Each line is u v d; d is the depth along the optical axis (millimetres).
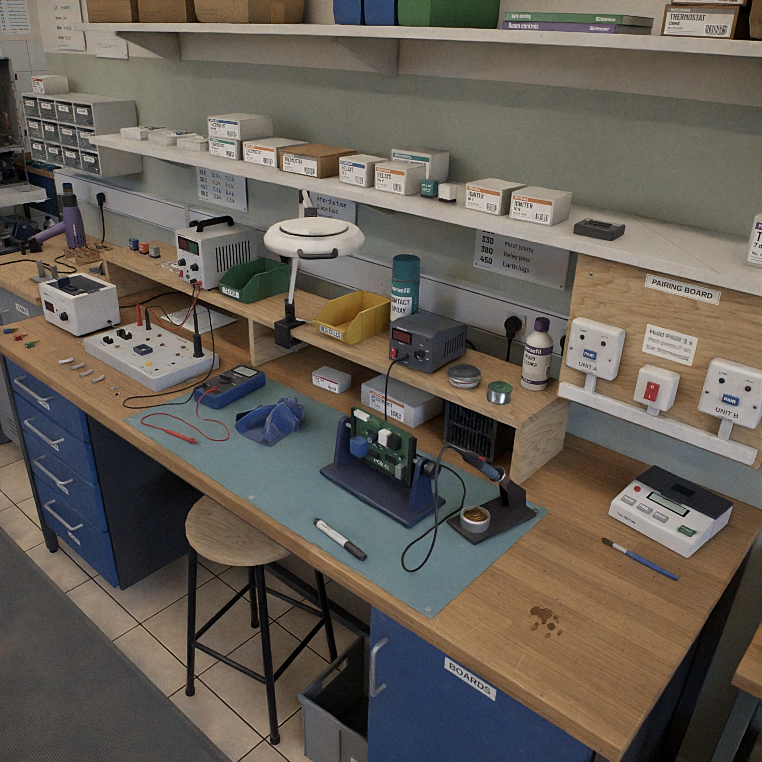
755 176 1199
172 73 2176
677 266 1082
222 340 2054
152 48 2042
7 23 4555
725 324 1077
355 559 1226
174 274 2084
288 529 1297
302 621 2226
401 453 1325
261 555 1623
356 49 1497
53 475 2077
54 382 1805
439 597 1148
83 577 2371
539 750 1070
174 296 2372
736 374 1061
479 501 1384
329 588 2361
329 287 2022
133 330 2005
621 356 1213
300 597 2320
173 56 2100
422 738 1277
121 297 2353
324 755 1741
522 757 1103
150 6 1772
